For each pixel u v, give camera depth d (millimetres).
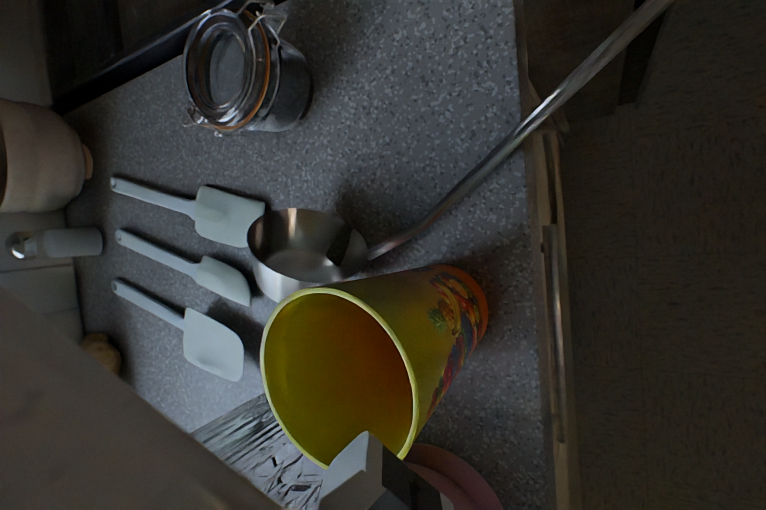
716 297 909
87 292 516
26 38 495
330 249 304
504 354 245
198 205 362
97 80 436
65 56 482
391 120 266
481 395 256
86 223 496
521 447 247
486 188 239
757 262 866
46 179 406
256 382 366
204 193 361
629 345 1008
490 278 244
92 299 511
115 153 443
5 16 475
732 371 909
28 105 408
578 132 1011
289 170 316
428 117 253
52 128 409
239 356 350
